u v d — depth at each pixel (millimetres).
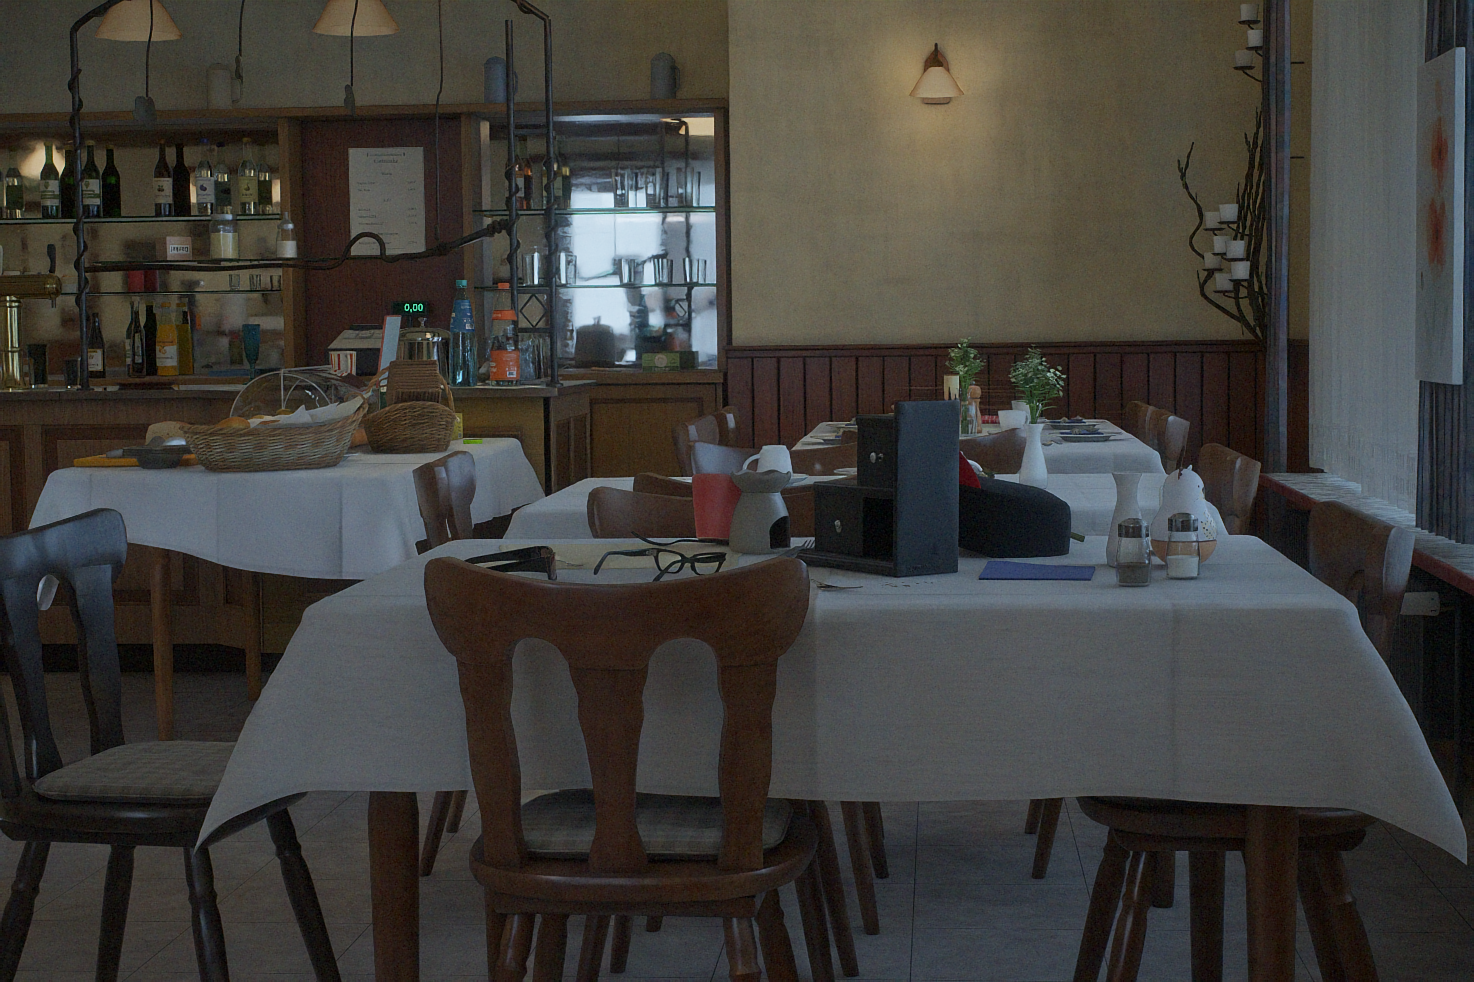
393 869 2941
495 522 7029
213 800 2821
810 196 8461
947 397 7098
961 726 2797
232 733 6291
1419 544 4944
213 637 7339
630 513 3846
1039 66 8359
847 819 4187
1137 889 3062
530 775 2853
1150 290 8383
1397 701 2730
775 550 3425
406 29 9195
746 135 8465
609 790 2693
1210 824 2991
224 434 5445
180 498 5425
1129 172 8359
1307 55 7879
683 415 8760
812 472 5277
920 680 2801
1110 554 3174
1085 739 2789
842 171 8445
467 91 9192
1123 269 8385
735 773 2699
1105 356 8396
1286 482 6788
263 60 9252
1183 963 3942
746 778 2705
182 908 4407
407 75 9208
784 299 8496
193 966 4007
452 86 9196
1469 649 5098
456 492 4931
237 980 3917
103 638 3497
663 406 8764
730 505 3501
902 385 8465
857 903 4375
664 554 3432
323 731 2850
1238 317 8236
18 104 9349
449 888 4534
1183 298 8375
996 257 8421
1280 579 3010
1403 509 5816
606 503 3830
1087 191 8376
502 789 2736
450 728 2852
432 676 2851
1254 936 2867
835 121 8434
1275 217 7214
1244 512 4510
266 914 4353
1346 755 2752
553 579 3084
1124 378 8396
